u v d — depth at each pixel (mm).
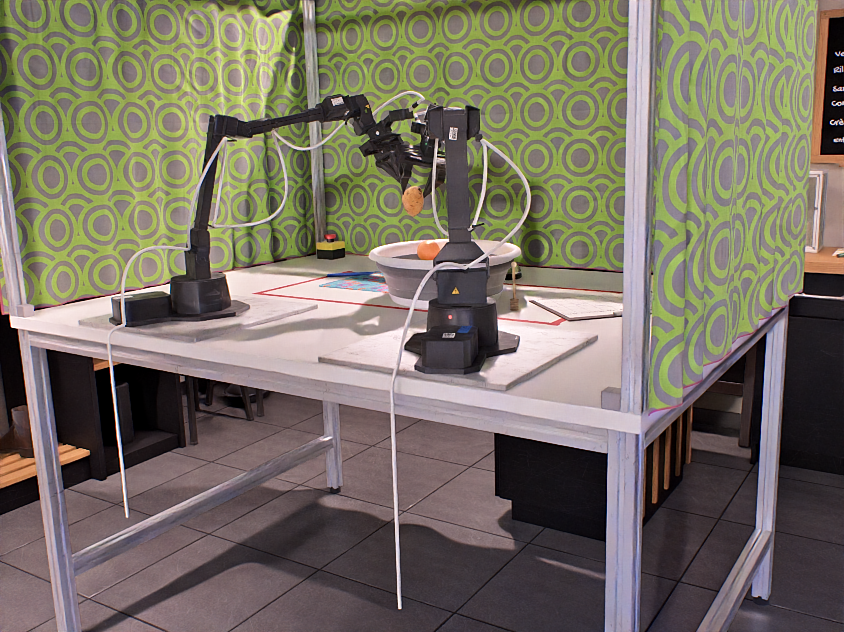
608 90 2316
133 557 2645
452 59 2541
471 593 2380
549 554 2588
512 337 1572
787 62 1707
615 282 2223
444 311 1498
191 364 1716
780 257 1816
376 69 2702
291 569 2543
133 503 3044
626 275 1154
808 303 2997
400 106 2683
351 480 3191
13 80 1993
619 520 1252
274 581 2477
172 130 2388
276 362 1554
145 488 3174
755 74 1490
